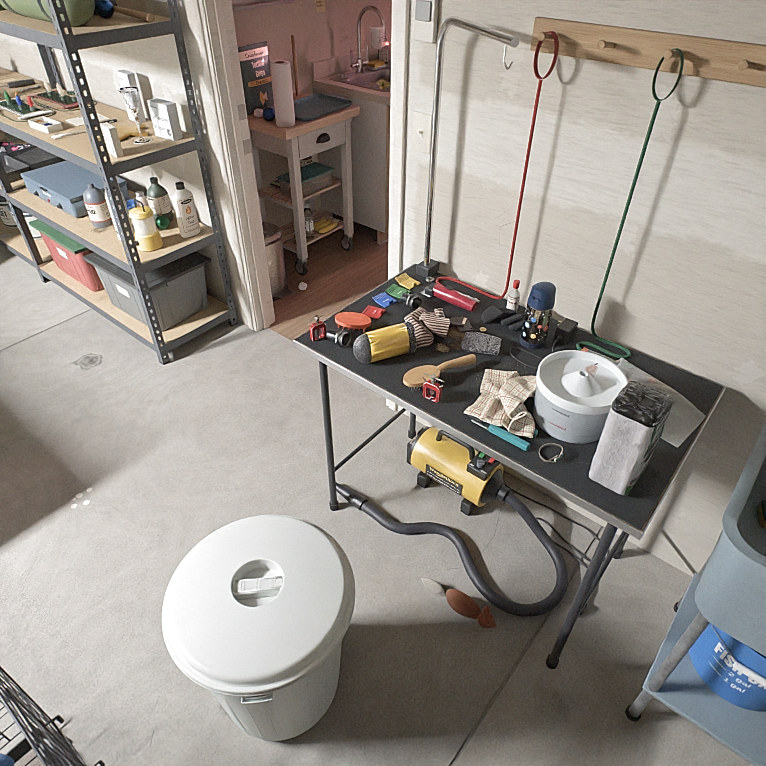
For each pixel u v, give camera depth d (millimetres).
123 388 2664
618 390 1327
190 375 2737
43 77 3136
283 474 2278
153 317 2760
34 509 2145
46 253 3434
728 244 1362
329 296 3269
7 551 2010
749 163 1255
